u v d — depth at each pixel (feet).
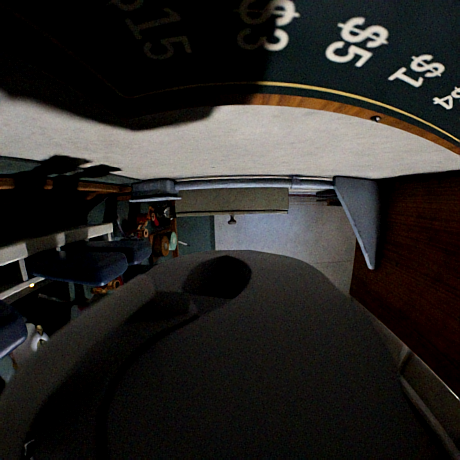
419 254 0.732
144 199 1.087
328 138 0.433
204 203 1.590
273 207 1.587
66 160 0.432
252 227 4.686
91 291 0.961
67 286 0.798
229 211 1.600
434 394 1.316
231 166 0.865
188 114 0.315
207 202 1.588
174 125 0.359
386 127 0.295
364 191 1.039
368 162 0.628
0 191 0.338
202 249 4.795
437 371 0.430
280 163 0.795
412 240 0.790
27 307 0.497
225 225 4.687
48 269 0.413
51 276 0.418
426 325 0.608
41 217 0.635
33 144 0.249
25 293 0.472
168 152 0.564
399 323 0.826
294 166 0.850
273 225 4.669
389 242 0.999
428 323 0.597
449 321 0.462
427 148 0.329
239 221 4.666
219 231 4.714
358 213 1.063
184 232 4.731
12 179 0.360
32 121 0.171
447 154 0.310
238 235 4.723
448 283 0.513
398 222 0.908
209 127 0.389
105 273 0.434
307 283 0.165
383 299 1.021
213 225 4.679
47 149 0.306
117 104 0.169
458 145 0.168
